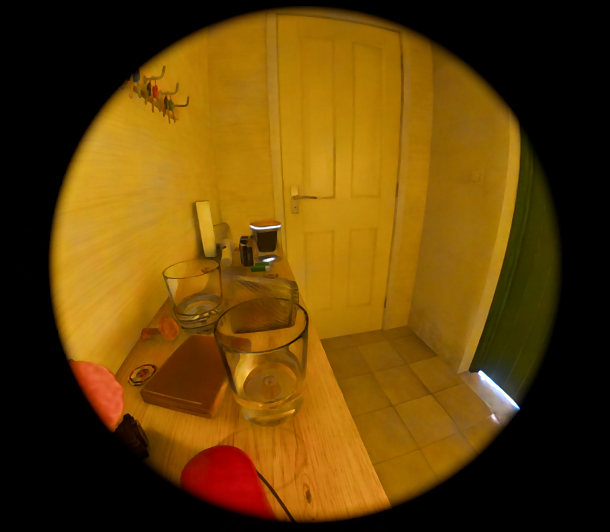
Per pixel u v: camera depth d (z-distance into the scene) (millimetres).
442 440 901
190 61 660
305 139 1184
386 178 1339
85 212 228
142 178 377
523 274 979
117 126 287
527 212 920
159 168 452
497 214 957
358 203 1356
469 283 1160
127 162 325
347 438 188
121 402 163
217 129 1070
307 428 199
